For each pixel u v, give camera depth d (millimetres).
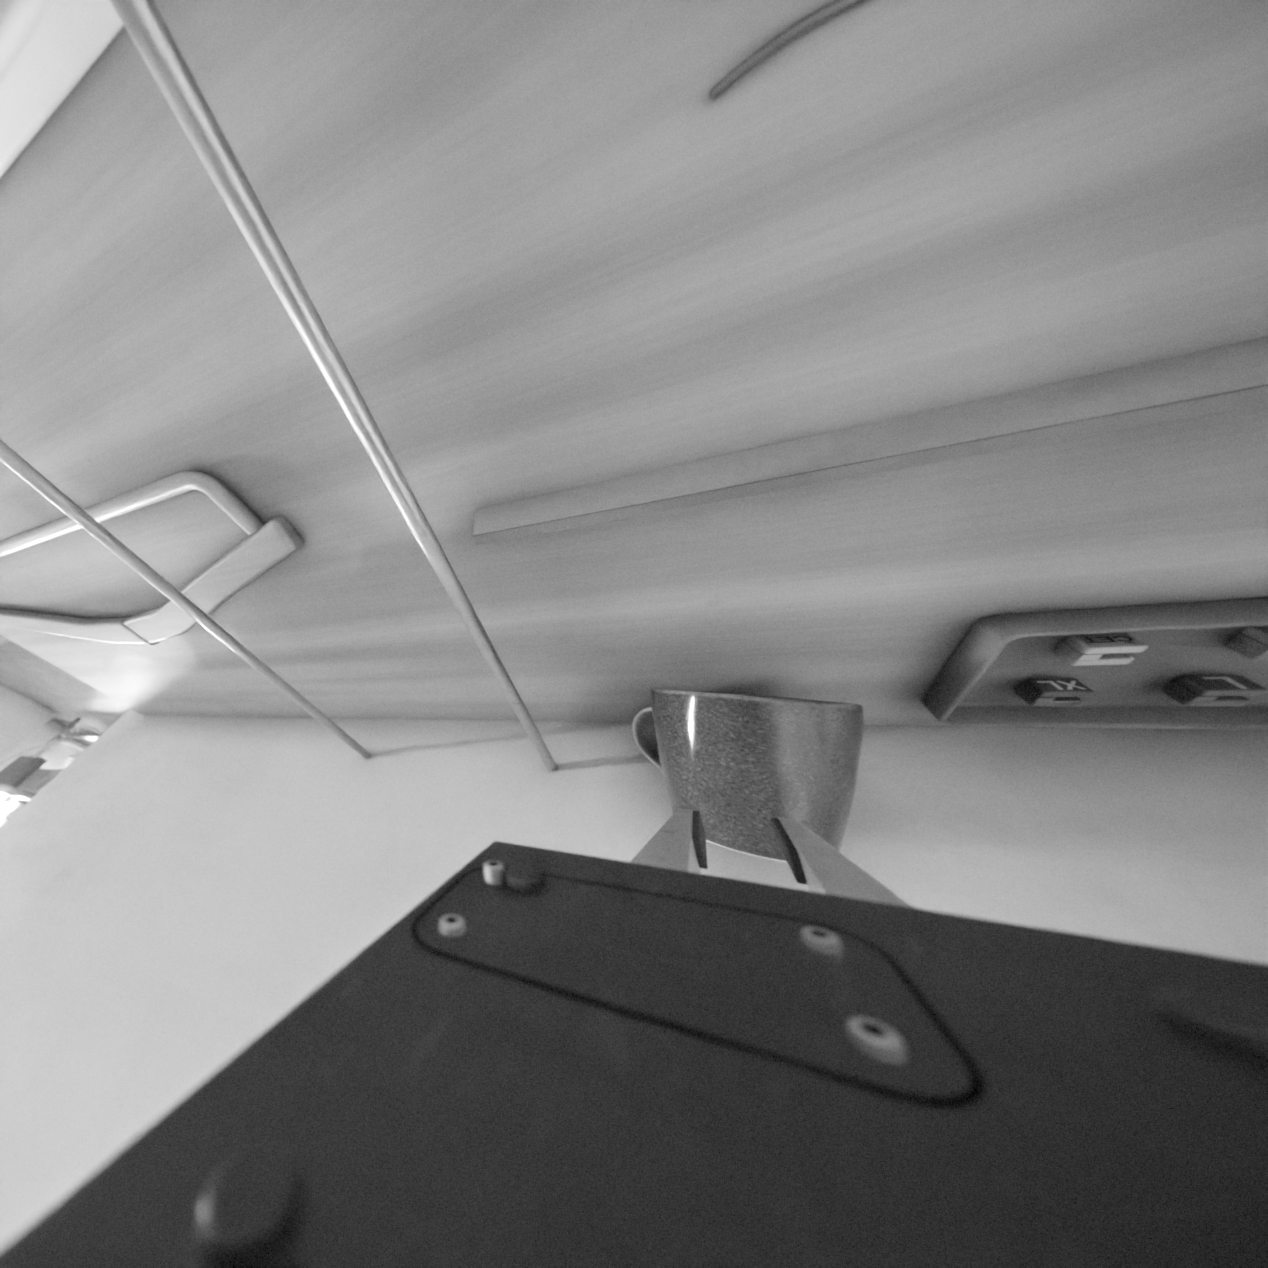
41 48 107
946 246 108
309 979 249
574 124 106
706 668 254
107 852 394
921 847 209
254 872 323
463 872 74
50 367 194
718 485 150
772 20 90
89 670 499
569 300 134
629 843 254
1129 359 117
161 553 287
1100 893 178
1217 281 103
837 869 96
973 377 127
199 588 289
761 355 134
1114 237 102
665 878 68
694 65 96
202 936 294
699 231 116
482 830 291
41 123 127
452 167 117
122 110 123
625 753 304
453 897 65
